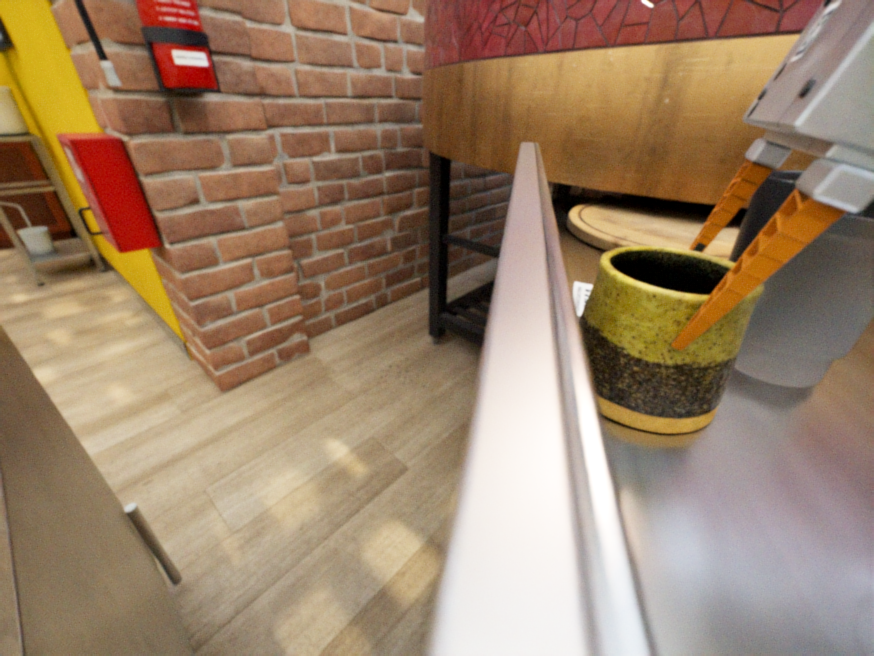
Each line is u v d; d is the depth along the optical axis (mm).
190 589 921
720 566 168
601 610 53
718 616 152
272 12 1275
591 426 82
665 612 153
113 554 495
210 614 878
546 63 627
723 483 205
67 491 438
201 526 1053
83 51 1046
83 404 1460
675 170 554
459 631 50
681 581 163
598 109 590
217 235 1304
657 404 225
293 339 1680
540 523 63
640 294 209
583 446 78
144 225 1185
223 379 1501
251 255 1413
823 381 281
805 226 147
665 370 216
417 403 1487
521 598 54
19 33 1528
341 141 1615
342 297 1918
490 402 88
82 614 294
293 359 1719
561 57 605
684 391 219
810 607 156
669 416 227
